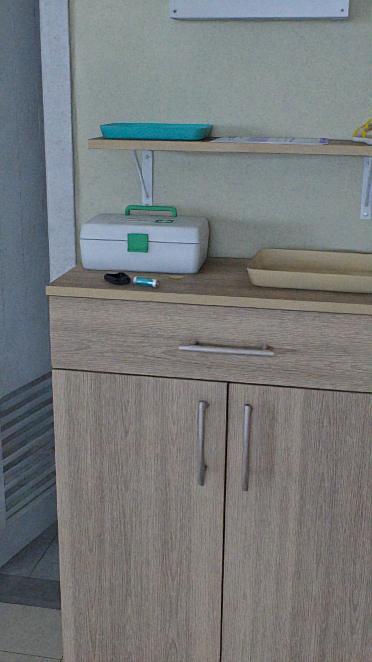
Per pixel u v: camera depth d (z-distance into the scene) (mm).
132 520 1622
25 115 2113
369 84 1613
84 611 1709
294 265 1659
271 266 1662
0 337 2144
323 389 1472
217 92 1673
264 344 1462
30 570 2294
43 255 2271
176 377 1524
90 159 1765
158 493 1593
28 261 2211
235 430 1523
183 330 1486
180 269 1596
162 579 1649
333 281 1465
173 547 1622
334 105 1637
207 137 1674
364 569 1554
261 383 1486
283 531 1564
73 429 1589
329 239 1715
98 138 1614
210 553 1610
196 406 1524
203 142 1550
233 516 1576
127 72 1697
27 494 2712
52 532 2487
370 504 1513
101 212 1795
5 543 2288
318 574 1576
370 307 1397
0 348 2150
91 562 1670
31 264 2225
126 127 1579
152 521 1614
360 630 1594
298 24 1606
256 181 1710
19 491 2322
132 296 1475
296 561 1578
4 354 2170
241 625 1644
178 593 1651
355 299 1428
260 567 1597
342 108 1635
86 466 1607
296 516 1550
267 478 1539
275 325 1449
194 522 1596
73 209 1793
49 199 1797
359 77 1613
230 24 1631
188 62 1668
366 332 1421
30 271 2225
